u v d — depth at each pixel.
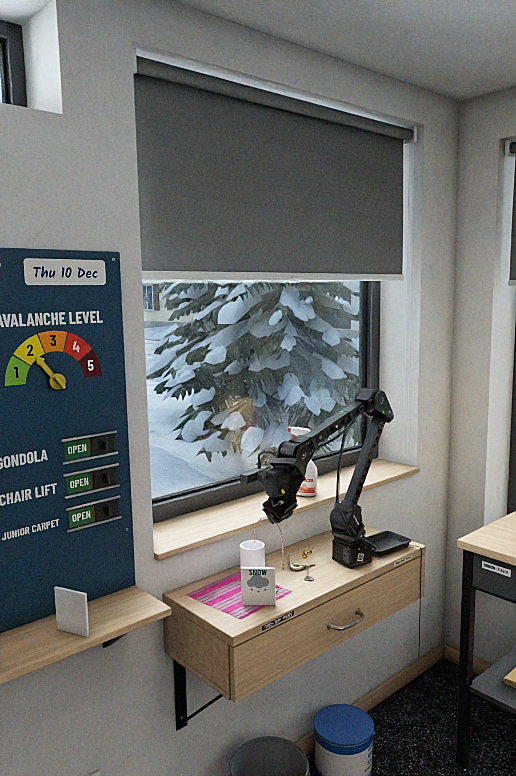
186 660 1.788
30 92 1.628
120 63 1.594
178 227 1.838
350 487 2.031
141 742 1.858
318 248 2.234
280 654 1.732
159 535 1.947
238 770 2.049
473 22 1.839
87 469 1.634
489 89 2.454
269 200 2.061
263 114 2.014
